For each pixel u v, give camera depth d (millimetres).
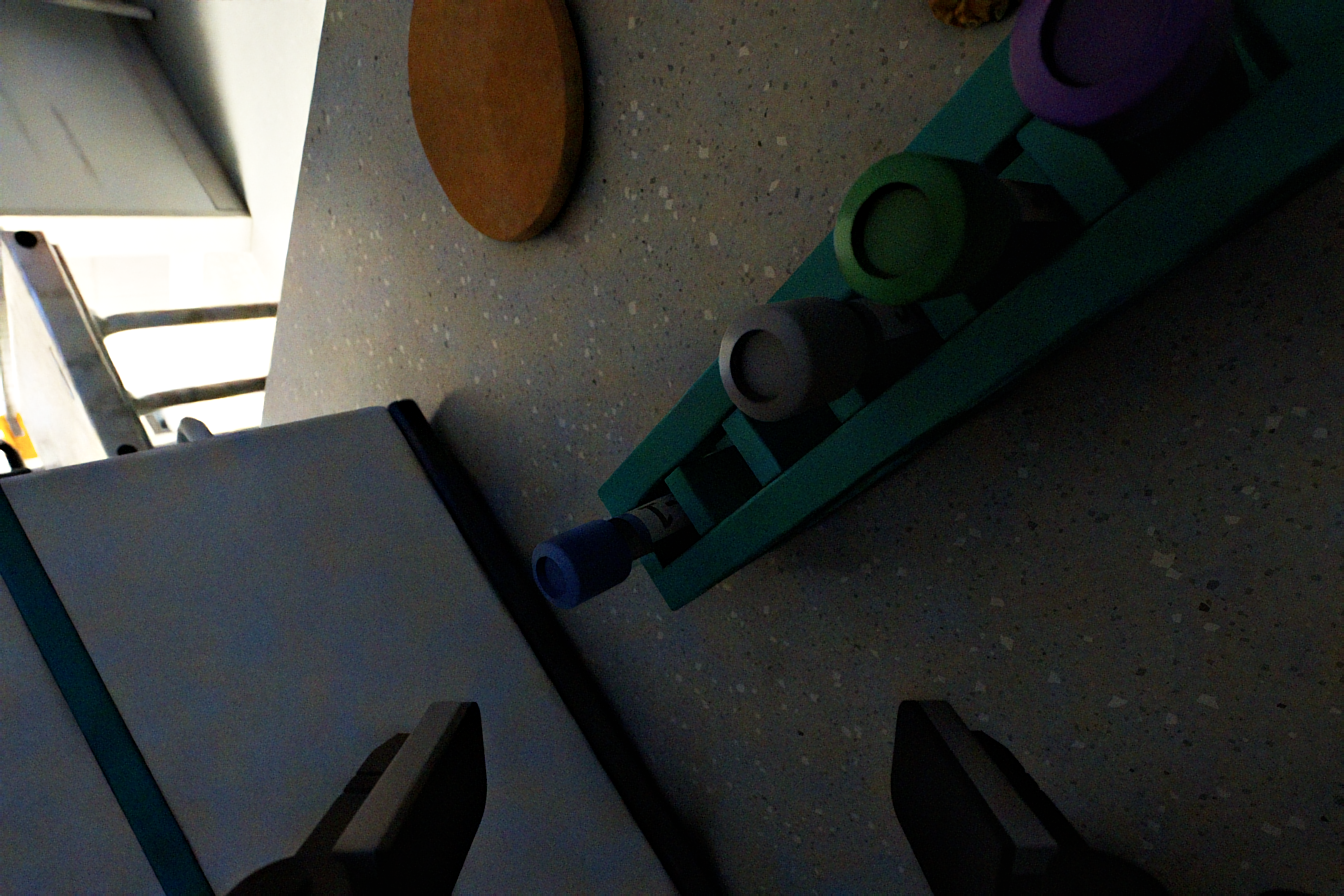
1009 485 160
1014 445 156
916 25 141
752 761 254
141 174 2277
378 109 270
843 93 155
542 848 255
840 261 81
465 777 107
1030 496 158
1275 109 78
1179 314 129
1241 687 143
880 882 231
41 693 197
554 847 258
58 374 900
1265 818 148
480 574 292
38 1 2353
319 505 266
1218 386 129
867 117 153
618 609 277
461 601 281
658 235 202
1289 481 127
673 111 185
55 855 184
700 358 207
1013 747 182
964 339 108
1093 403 143
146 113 2391
